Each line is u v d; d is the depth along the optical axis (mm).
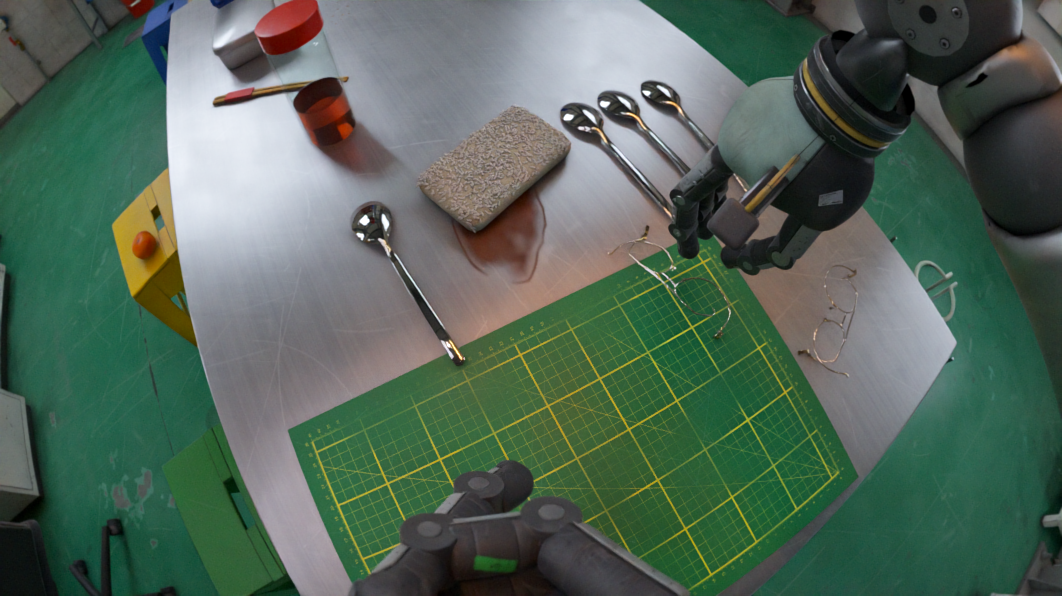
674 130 506
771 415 382
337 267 424
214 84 535
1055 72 73
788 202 212
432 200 444
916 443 1099
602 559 101
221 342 389
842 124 163
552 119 503
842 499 354
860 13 125
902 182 1502
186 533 924
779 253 277
